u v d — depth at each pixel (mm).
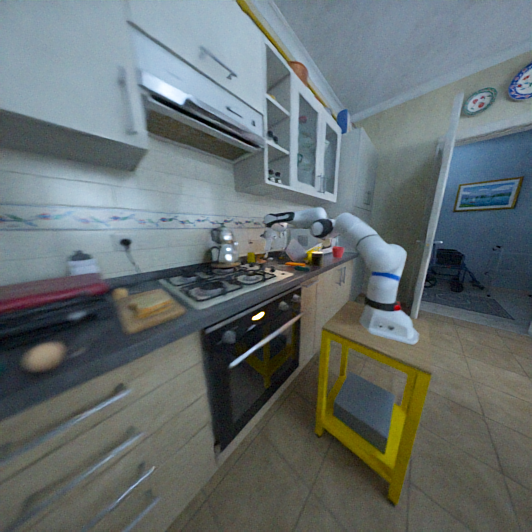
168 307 530
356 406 857
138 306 494
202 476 668
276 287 787
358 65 1637
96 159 656
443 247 3354
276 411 1066
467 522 658
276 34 1310
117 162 687
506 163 2696
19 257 607
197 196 1042
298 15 1246
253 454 864
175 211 963
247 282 835
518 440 906
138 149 579
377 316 722
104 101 493
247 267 1158
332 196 1756
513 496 719
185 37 616
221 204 1172
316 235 856
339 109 2209
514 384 1226
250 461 838
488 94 1623
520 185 2634
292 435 941
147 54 556
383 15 1252
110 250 783
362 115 2324
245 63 807
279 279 880
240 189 1188
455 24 1314
